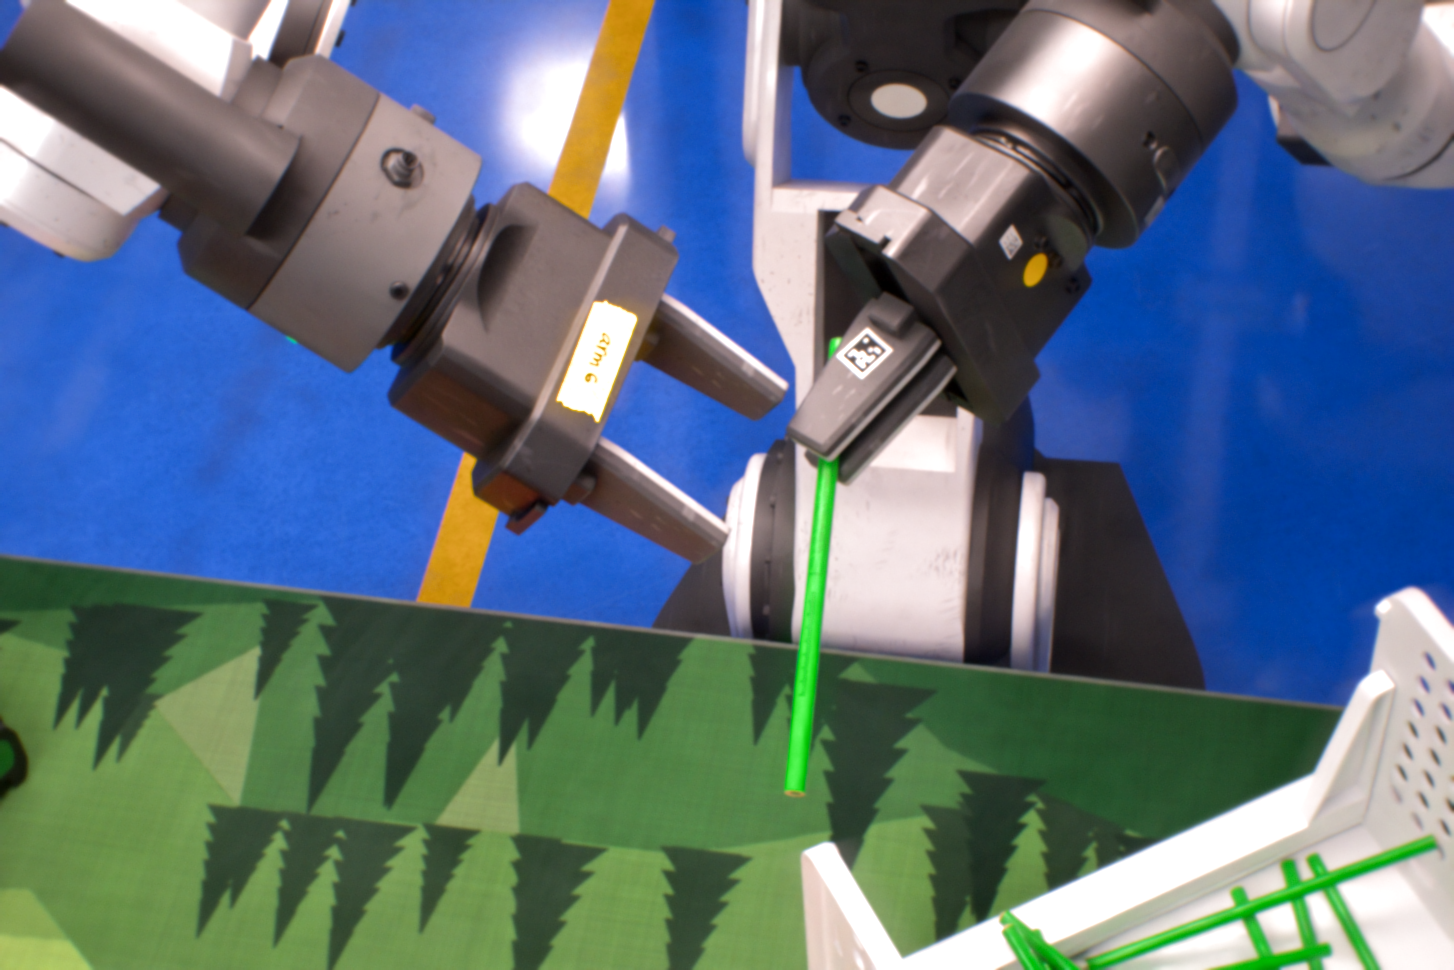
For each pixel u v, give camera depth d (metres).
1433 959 1.269
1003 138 0.984
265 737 1.409
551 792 1.376
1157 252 2.658
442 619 1.454
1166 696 1.391
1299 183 2.711
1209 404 2.523
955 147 0.971
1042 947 1.239
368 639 1.448
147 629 1.461
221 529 2.496
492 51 2.921
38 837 1.376
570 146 2.810
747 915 1.321
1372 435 2.486
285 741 1.407
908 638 1.598
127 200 0.873
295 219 0.872
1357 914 1.287
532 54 2.913
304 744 1.405
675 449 2.526
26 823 1.382
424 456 2.540
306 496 2.516
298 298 0.887
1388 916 1.286
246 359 2.638
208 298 2.697
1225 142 2.757
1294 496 2.444
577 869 1.344
